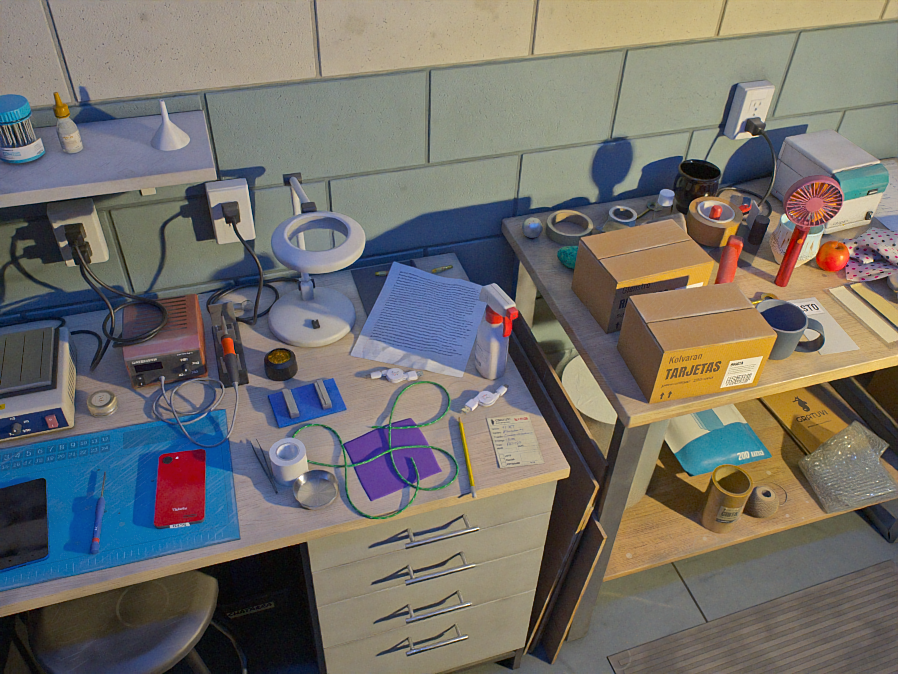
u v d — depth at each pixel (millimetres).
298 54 1362
